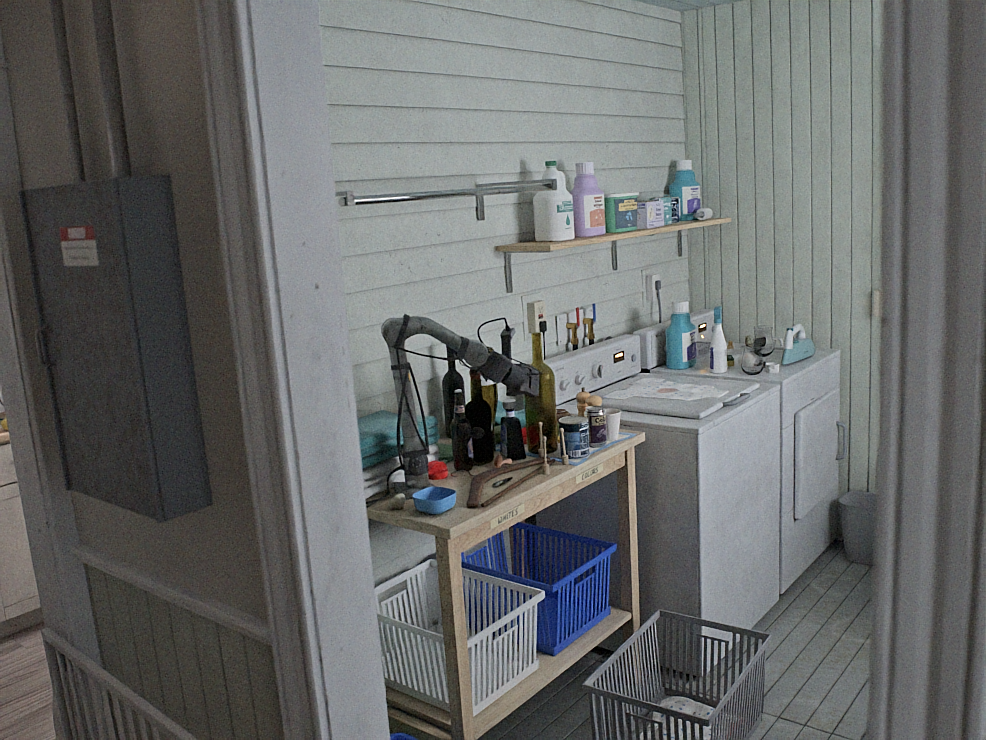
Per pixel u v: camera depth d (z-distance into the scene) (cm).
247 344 145.1
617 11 373.5
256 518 152.7
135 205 148.6
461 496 241.6
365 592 159.4
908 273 79.6
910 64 76.1
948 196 76.7
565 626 278.7
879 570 86.2
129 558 191.0
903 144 78.0
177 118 148.8
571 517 324.6
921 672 86.0
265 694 166.7
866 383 394.3
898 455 83.5
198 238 151.4
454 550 225.2
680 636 304.5
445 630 230.0
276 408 142.9
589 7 357.1
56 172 179.1
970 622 82.0
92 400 165.3
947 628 83.4
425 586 291.5
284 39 137.1
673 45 411.6
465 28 300.1
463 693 232.2
